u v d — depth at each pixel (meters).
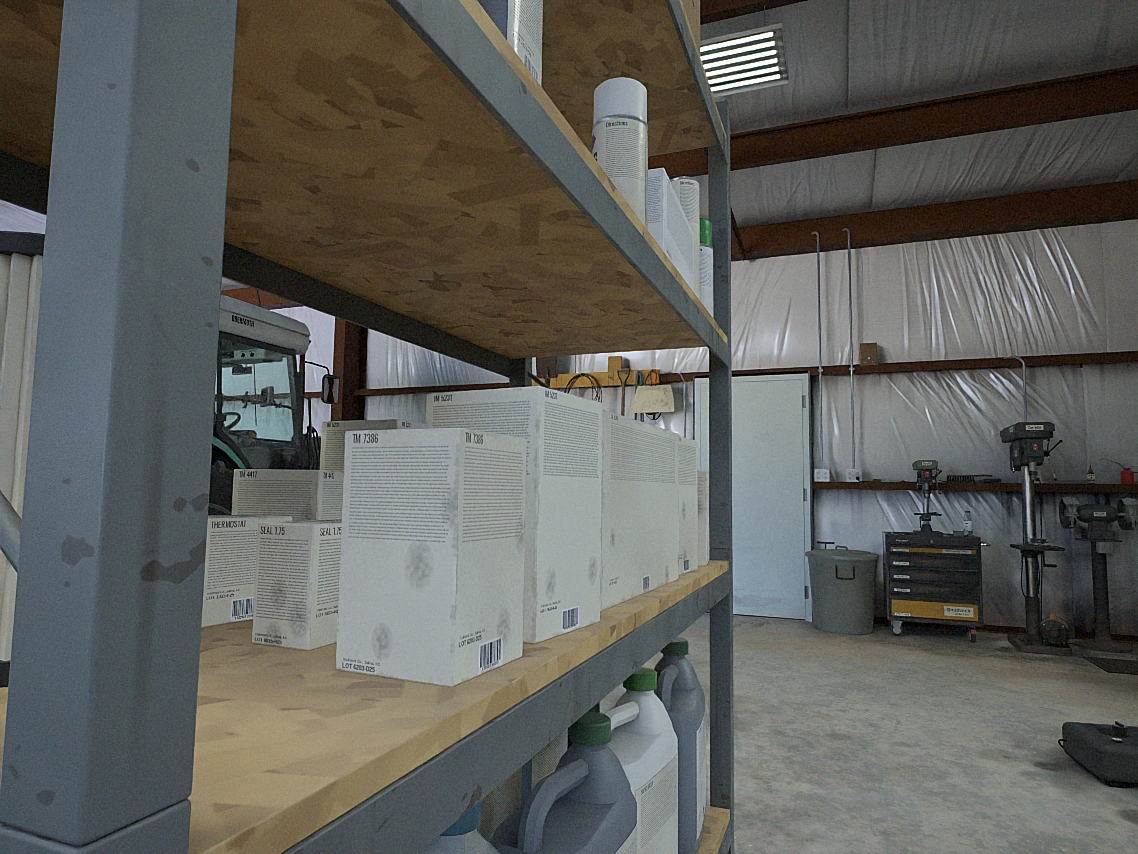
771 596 6.298
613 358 7.046
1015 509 5.848
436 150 0.558
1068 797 2.609
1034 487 5.409
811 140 5.089
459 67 0.384
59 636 0.198
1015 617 5.786
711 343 1.110
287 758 0.306
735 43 3.554
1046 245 5.917
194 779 0.283
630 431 0.788
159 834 0.209
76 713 0.192
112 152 0.207
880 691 3.987
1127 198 5.568
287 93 0.481
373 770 0.307
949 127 4.759
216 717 0.359
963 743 3.165
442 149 0.557
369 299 1.002
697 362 6.946
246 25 0.411
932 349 6.177
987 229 5.977
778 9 3.976
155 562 0.210
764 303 6.743
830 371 6.277
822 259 6.585
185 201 0.222
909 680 4.236
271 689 0.410
